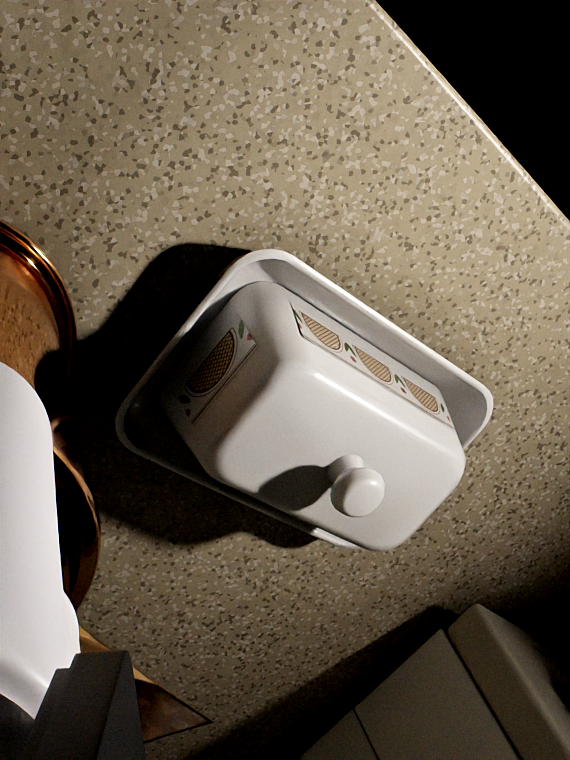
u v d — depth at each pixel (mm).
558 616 725
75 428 355
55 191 397
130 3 368
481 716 608
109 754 81
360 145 453
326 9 408
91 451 476
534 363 578
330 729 661
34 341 360
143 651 564
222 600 571
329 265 481
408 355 521
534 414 601
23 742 93
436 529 618
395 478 492
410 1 1342
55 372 363
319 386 441
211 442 436
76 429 356
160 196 421
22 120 373
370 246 486
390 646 661
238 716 632
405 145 463
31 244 401
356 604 623
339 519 490
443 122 465
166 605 553
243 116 419
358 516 465
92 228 414
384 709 646
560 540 678
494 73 1467
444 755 608
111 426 474
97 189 406
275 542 565
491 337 553
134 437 462
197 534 536
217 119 414
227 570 560
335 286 465
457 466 508
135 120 397
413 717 632
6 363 330
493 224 512
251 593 578
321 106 433
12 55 356
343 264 485
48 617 113
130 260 431
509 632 653
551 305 559
